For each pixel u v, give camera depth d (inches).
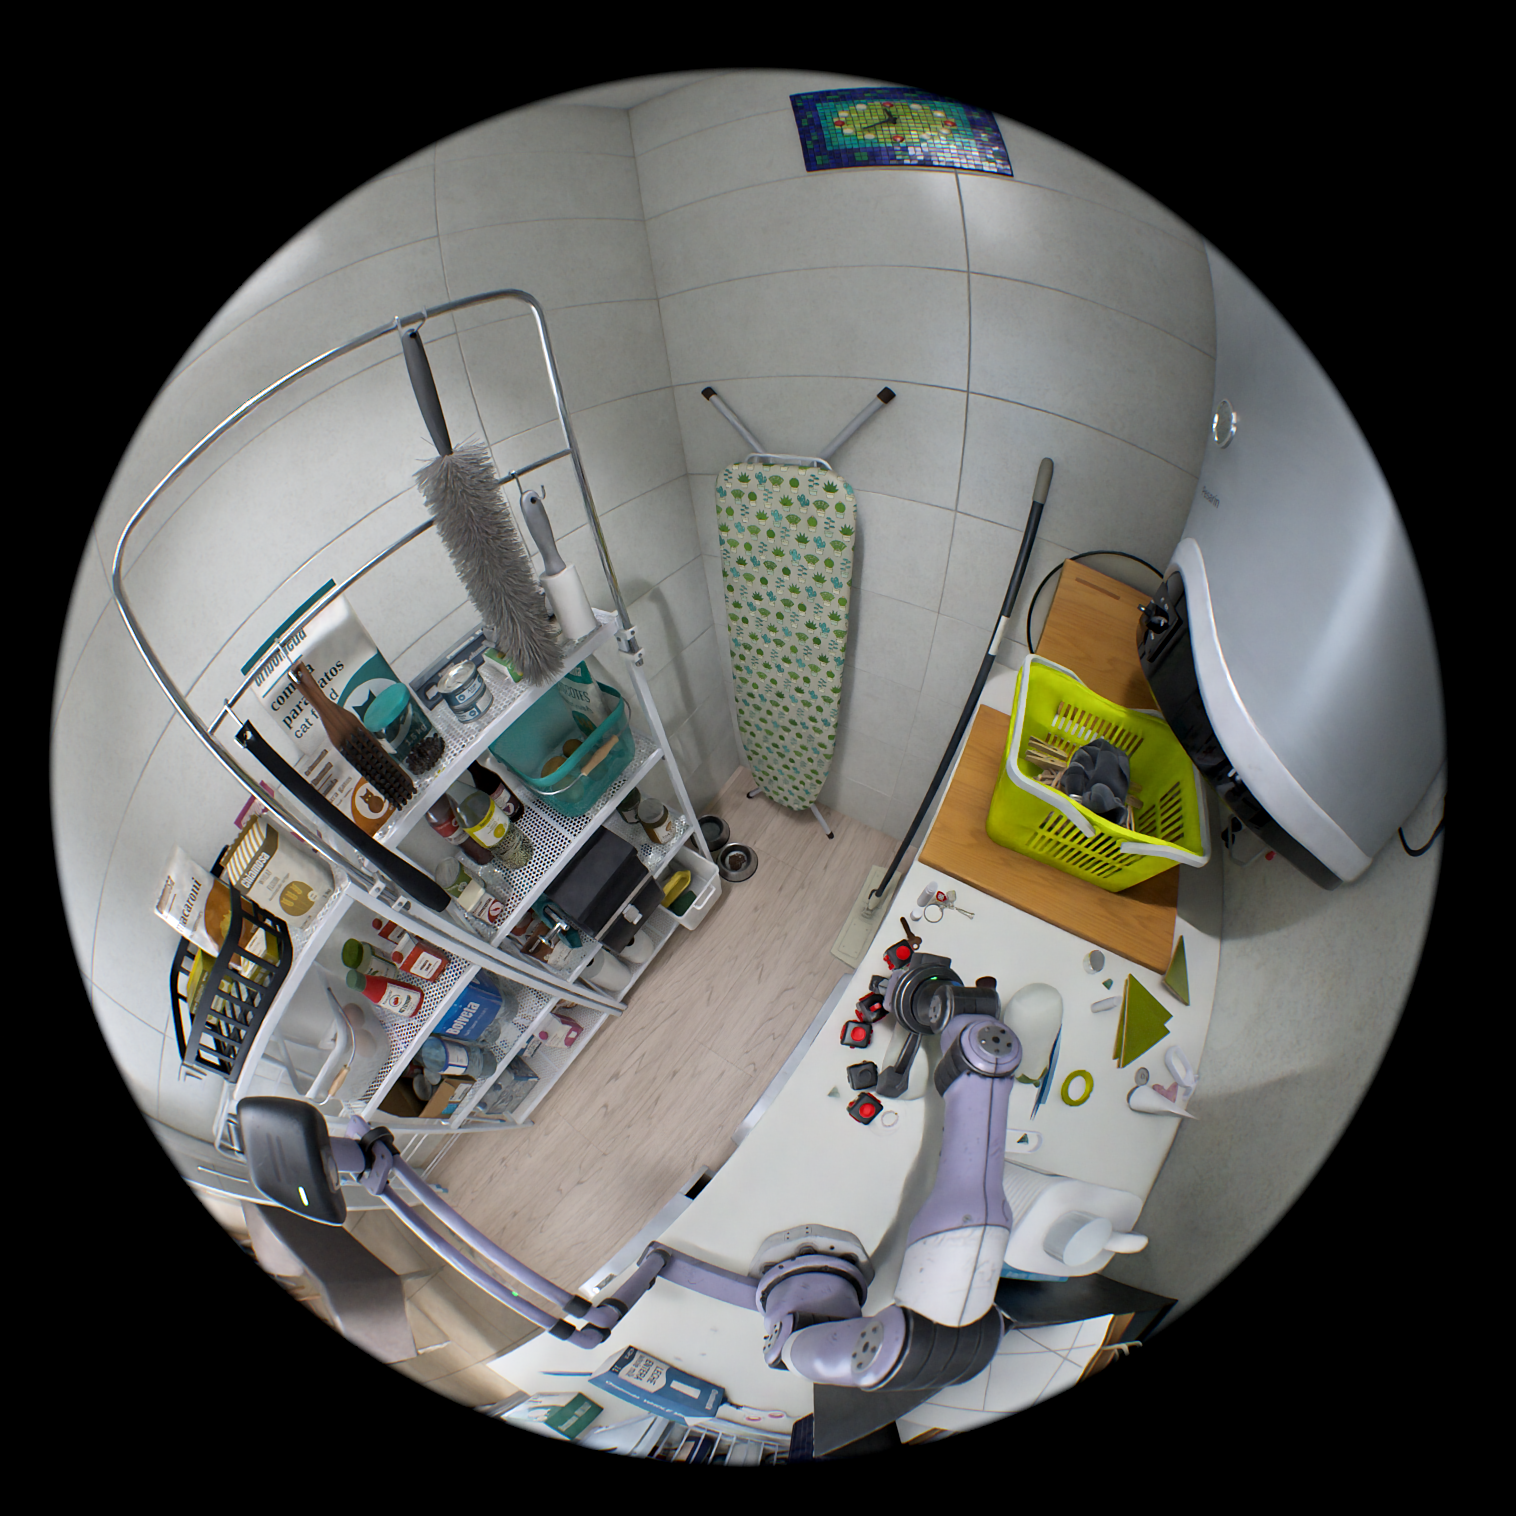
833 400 25.39
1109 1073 14.38
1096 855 18.86
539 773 37.34
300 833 12.70
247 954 10.28
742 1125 25.08
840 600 35.44
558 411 15.85
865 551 34.87
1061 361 13.71
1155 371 9.46
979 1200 4.63
